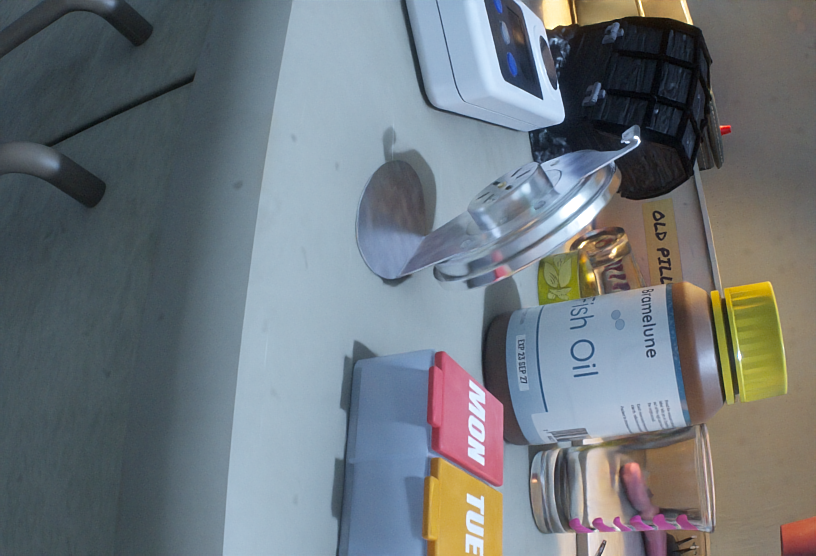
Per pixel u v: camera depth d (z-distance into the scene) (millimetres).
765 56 786
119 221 211
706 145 618
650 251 520
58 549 169
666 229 519
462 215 230
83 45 280
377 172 213
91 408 184
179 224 166
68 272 214
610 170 196
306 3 193
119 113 245
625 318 251
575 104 416
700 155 632
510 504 270
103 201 220
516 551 267
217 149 171
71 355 197
